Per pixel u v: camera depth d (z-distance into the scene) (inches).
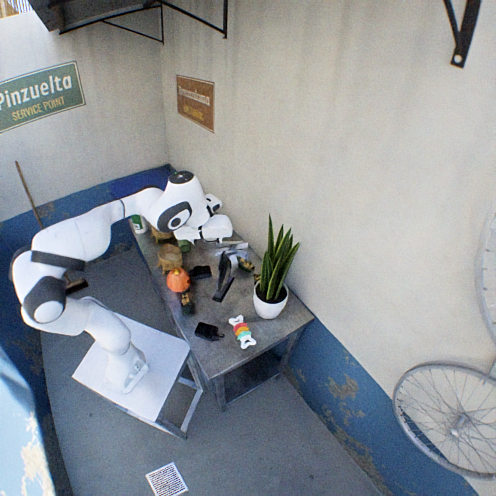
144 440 54.01
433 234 22.13
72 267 19.34
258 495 46.17
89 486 43.00
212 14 35.63
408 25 14.97
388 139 22.53
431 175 20.12
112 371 35.20
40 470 35.87
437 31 13.37
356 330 37.68
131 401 35.10
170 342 43.50
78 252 19.56
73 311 24.13
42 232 17.99
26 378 50.91
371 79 20.82
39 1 19.57
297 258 44.95
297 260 45.16
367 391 39.57
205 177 66.23
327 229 35.94
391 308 30.24
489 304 18.41
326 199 33.89
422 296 25.51
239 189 53.36
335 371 46.57
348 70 22.38
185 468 50.06
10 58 39.78
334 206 33.12
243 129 43.65
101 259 97.74
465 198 17.95
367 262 31.54
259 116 38.46
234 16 31.73
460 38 12.14
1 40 35.57
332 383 48.98
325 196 33.83
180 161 78.79
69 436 51.05
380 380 35.88
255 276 49.70
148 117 73.95
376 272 30.73
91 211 22.21
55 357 66.94
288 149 36.23
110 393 35.52
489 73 11.89
